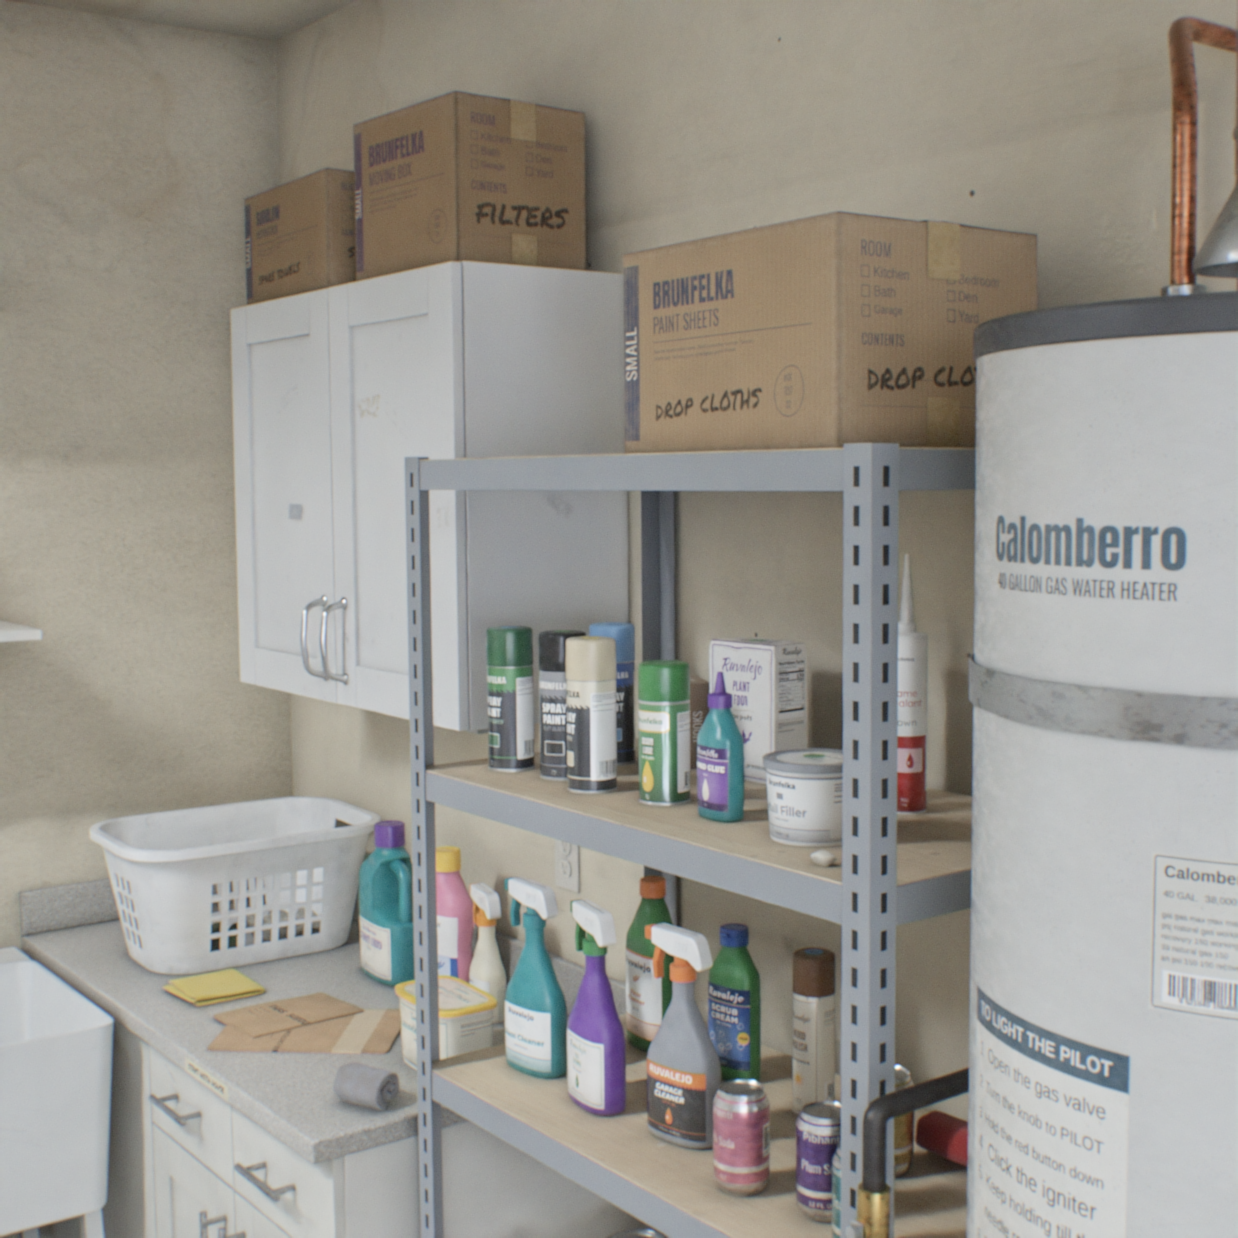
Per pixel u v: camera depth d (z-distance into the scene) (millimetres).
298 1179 2413
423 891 2309
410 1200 2397
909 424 1725
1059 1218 1297
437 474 2218
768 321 1747
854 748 1606
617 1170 1984
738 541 2425
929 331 1733
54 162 3289
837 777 1787
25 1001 3223
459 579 2455
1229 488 1164
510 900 2986
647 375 1933
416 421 2536
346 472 2713
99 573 3398
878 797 1600
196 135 3463
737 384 1796
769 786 1825
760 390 1765
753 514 2395
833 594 2271
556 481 1994
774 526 2360
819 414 1690
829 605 2279
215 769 3578
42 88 3265
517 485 2063
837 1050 2316
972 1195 1442
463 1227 2456
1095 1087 1261
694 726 2276
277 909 3133
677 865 1846
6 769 3307
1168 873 1207
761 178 2340
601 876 2753
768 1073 2305
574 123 2605
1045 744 1288
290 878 3134
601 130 2635
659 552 2560
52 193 3290
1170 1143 1222
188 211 3463
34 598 3320
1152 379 1191
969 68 2025
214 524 3542
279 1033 2720
